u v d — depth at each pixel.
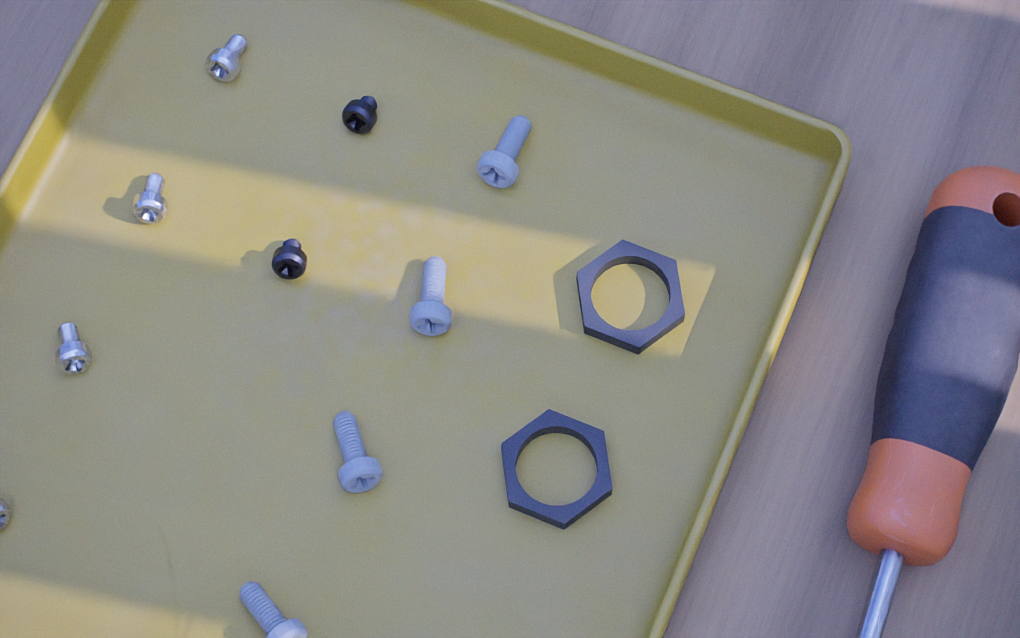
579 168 0.595
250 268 0.584
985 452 0.570
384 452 0.565
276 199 0.592
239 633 0.548
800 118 0.583
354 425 0.563
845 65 0.612
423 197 0.592
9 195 0.579
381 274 0.584
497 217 0.590
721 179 0.594
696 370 0.574
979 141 0.603
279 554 0.555
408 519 0.559
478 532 0.558
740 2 0.619
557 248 0.587
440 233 0.588
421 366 0.574
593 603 0.551
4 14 0.617
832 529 0.563
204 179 0.594
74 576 0.553
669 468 0.564
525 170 0.595
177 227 0.588
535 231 0.588
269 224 0.589
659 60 0.589
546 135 0.599
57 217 0.589
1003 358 0.552
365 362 0.574
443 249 0.586
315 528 0.558
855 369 0.579
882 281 0.588
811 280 0.588
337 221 0.589
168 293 0.581
